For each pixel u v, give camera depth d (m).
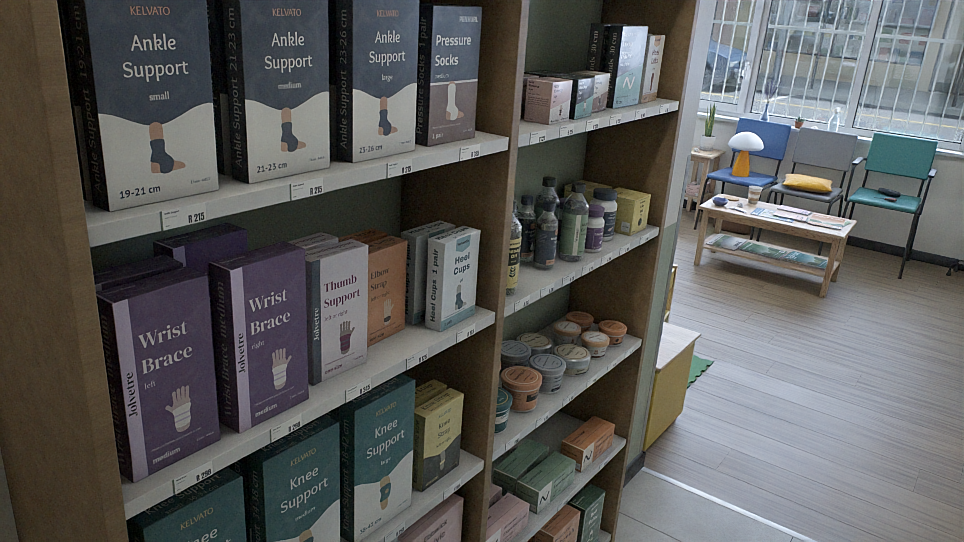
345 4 0.883
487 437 1.369
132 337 0.756
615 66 1.498
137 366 0.769
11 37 0.606
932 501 2.874
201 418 0.855
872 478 2.990
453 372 1.378
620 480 2.073
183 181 0.756
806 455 3.113
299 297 0.921
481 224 1.250
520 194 1.673
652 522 2.657
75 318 0.672
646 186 1.801
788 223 4.798
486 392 1.342
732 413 3.391
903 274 5.326
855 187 5.771
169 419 0.818
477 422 1.374
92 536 0.782
